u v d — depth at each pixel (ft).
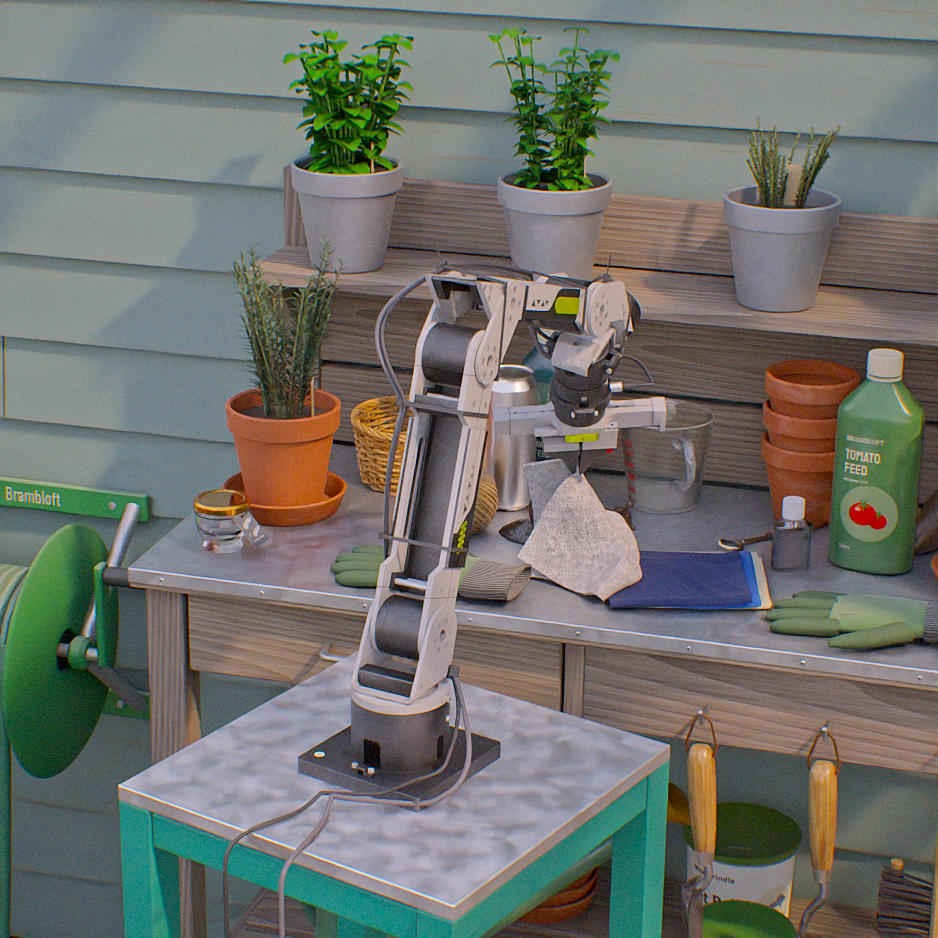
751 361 9.235
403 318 9.599
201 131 9.771
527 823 6.920
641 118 9.198
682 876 10.265
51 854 11.201
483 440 7.152
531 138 8.871
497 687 8.323
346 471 9.525
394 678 7.069
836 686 7.957
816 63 8.960
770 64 9.010
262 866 6.865
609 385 8.075
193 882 8.997
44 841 11.196
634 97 9.187
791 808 10.009
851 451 8.424
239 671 8.607
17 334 10.315
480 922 6.623
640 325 9.317
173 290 10.057
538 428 8.161
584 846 7.078
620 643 8.042
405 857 6.716
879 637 7.845
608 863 10.351
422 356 7.098
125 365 10.245
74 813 11.114
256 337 8.878
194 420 10.212
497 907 6.690
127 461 10.393
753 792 10.041
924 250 8.956
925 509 8.778
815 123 9.013
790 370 9.019
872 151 9.015
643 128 9.244
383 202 9.110
